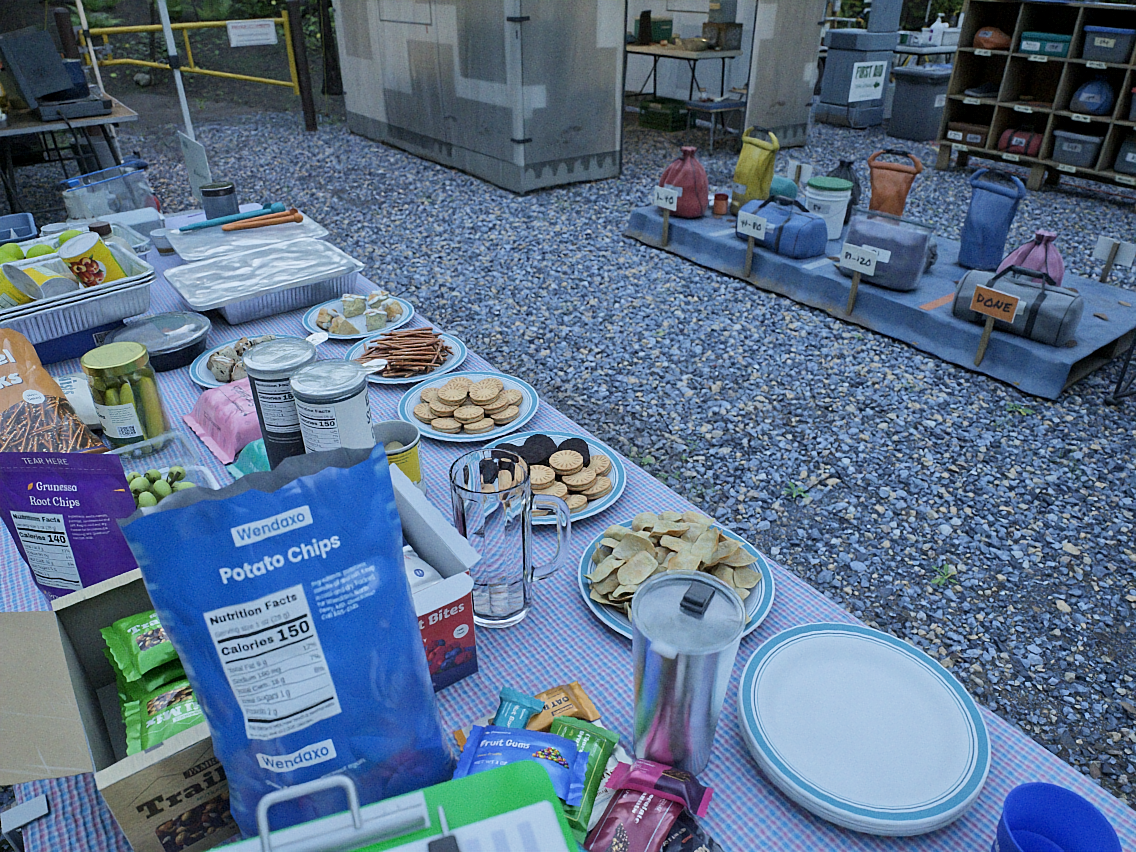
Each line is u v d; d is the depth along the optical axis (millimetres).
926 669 722
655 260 4056
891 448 2488
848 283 3371
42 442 1004
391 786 579
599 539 907
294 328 1479
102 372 1006
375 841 345
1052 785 563
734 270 3845
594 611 806
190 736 551
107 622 711
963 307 2993
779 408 2705
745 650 784
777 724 683
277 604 497
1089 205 5162
